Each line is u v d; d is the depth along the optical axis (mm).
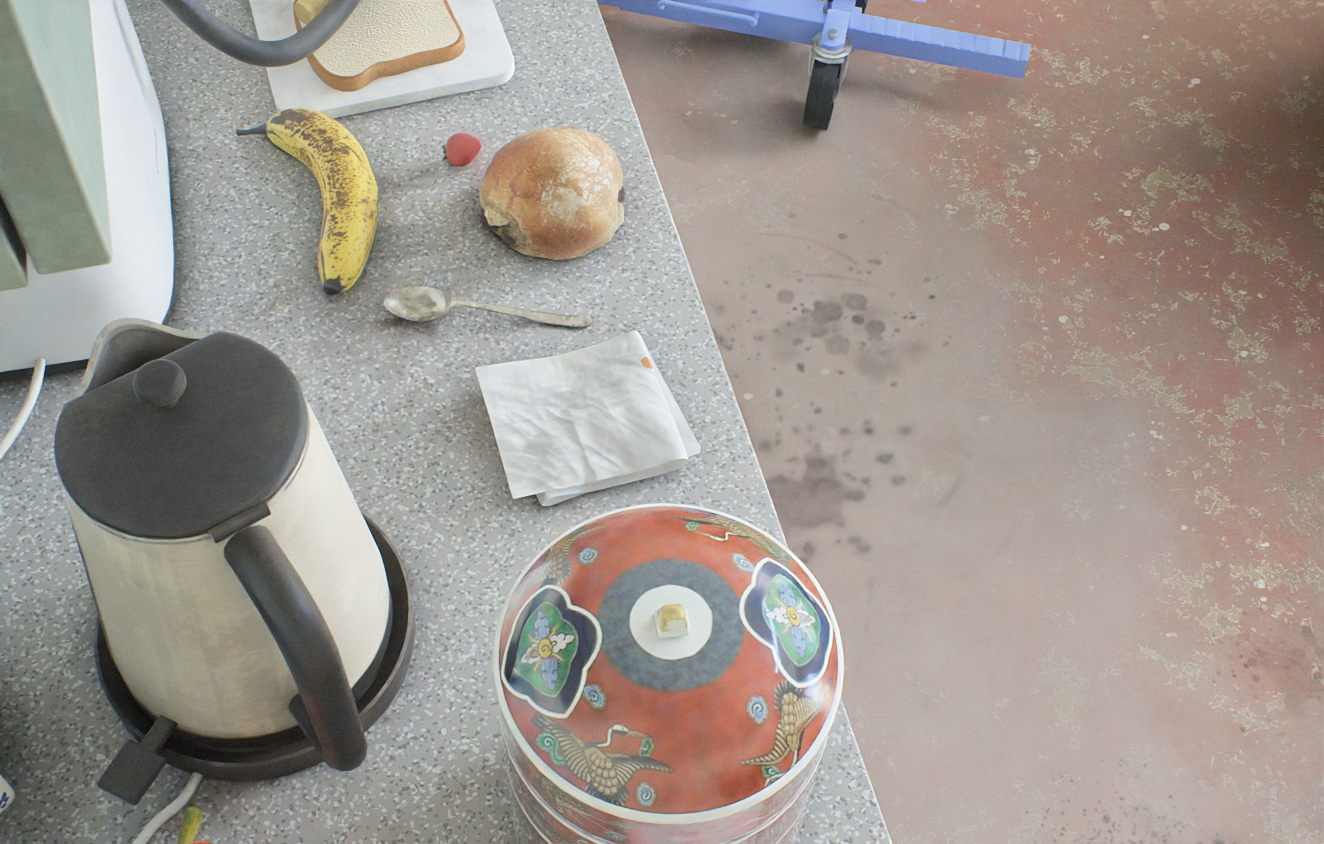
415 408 1021
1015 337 2209
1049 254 2295
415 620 933
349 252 1052
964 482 2072
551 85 1188
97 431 738
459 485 989
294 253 1091
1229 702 1906
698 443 1011
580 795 674
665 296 1077
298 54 1103
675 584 699
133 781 833
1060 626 1958
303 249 1093
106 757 884
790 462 2083
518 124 1164
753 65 2500
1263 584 1998
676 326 1063
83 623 929
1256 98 2486
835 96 2374
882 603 1970
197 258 1086
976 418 2130
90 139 375
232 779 874
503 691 698
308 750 865
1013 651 1937
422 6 1198
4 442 987
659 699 670
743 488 993
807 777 722
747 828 704
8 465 989
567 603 698
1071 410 2141
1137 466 2093
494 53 1190
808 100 2339
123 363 794
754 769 673
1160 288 2265
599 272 1088
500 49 1192
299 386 762
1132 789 1841
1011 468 2086
